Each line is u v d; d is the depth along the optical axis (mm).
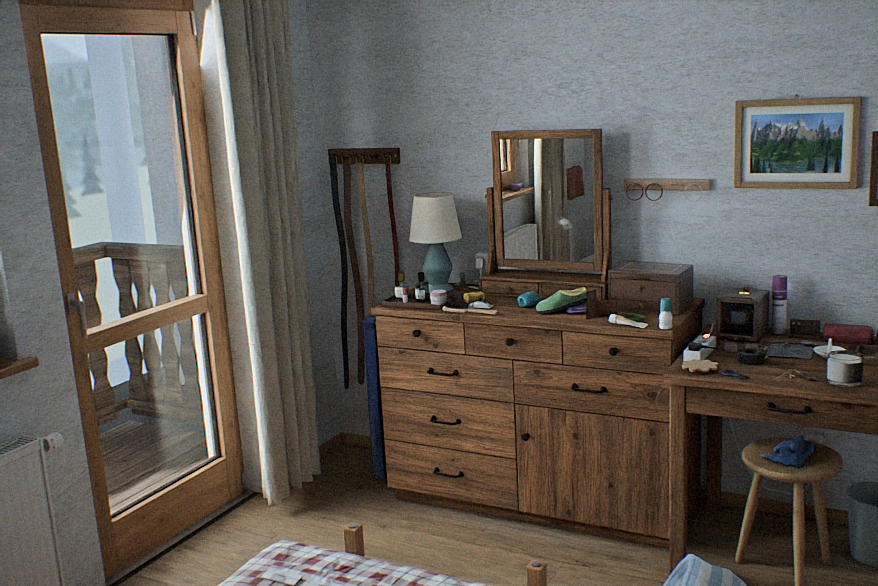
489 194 3836
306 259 4301
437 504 3909
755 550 3422
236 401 4077
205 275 3821
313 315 4376
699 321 3598
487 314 3557
